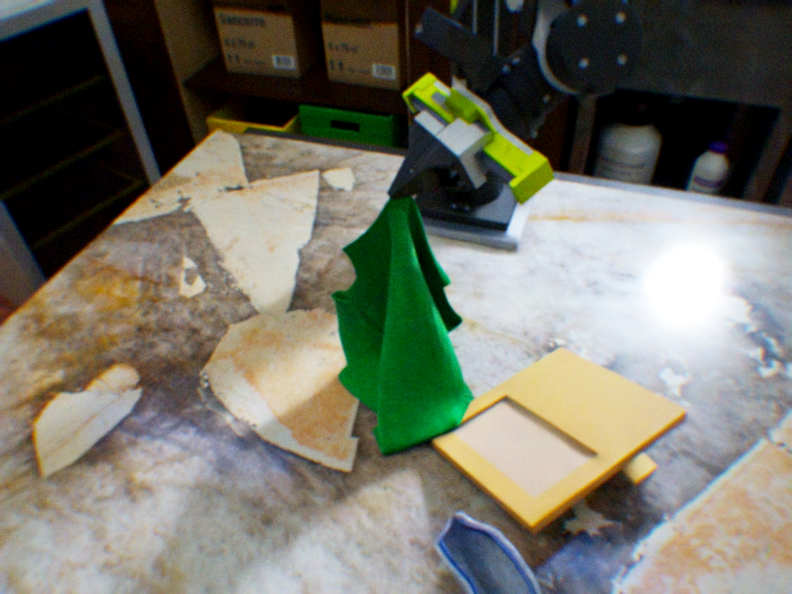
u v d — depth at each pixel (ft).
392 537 1.821
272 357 2.358
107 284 2.706
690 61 4.591
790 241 2.749
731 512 1.831
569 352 2.259
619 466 1.757
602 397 2.003
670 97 5.706
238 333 2.458
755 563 1.717
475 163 1.598
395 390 1.973
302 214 3.034
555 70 1.491
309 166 3.360
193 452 2.060
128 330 2.493
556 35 1.405
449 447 1.955
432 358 1.979
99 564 1.788
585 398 2.017
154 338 2.454
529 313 2.479
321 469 1.997
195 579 1.748
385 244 1.854
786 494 1.865
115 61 5.208
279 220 3.005
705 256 2.694
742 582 1.680
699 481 1.911
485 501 1.894
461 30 1.410
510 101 1.588
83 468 2.028
